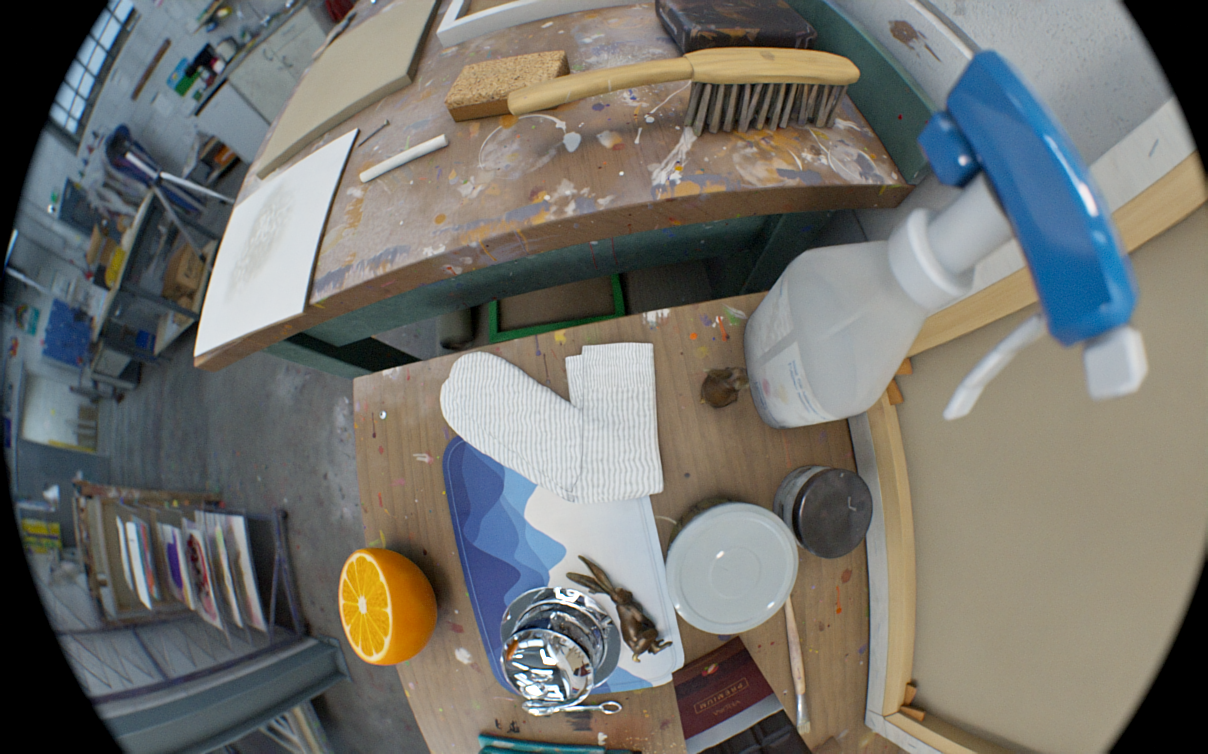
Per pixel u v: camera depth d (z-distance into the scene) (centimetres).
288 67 122.4
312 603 99.8
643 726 21.9
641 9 30.6
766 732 12.3
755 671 18.0
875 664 19.8
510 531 26.8
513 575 25.9
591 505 26.8
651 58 27.5
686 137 24.6
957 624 13.9
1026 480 10.9
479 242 24.2
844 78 18.3
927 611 17.1
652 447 26.4
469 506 27.5
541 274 41.8
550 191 24.3
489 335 88.8
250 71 106.1
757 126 24.0
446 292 40.7
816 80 18.7
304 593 100.9
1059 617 5.9
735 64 18.5
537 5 29.6
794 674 21.2
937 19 11.9
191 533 64.4
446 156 26.5
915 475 20.3
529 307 91.4
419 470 28.7
